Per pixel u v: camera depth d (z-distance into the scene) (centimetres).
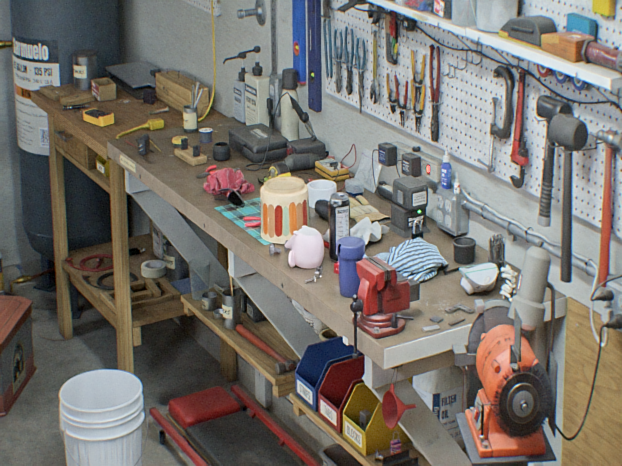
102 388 533.1
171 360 636.4
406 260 416.3
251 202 480.9
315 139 520.0
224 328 529.5
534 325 355.4
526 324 357.0
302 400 476.7
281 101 527.9
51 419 589.1
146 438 520.7
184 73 629.9
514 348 343.3
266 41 554.8
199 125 562.8
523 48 383.4
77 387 528.4
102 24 657.0
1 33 686.6
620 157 374.8
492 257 414.3
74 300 682.1
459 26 409.9
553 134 381.3
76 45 650.8
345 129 508.0
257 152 517.2
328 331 519.6
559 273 408.0
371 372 391.4
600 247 381.0
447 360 403.7
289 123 527.6
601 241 380.2
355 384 454.8
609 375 391.7
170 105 607.7
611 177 376.1
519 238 423.1
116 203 574.0
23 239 713.4
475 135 432.6
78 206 667.8
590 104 383.0
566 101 391.9
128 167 530.2
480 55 424.3
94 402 533.5
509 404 342.3
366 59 483.8
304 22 523.9
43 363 636.5
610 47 360.6
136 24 673.4
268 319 482.5
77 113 602.3
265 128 535.5
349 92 493.7
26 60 656.0
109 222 678.3
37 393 610.4
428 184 463.9
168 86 606.9
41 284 714.5
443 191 446.5
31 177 670.2
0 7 683.8
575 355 404.1
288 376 493.4
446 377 436.1
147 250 657.5
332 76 503.4
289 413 576.4
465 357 370.0
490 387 350.0
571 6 385.0
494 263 414.0
